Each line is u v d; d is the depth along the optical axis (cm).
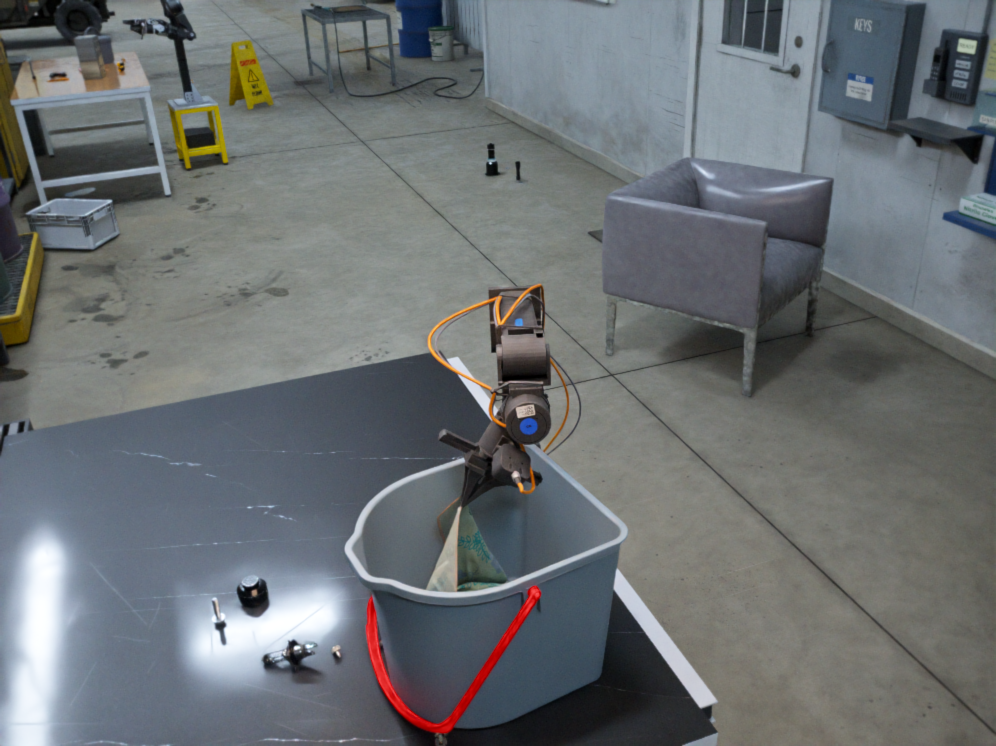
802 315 430.6
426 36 1136.3
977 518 291.0
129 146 781.8
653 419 352.0
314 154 734.2
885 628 250.0
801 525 291.1
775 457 325.8
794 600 261.0
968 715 223.3
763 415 351.6
